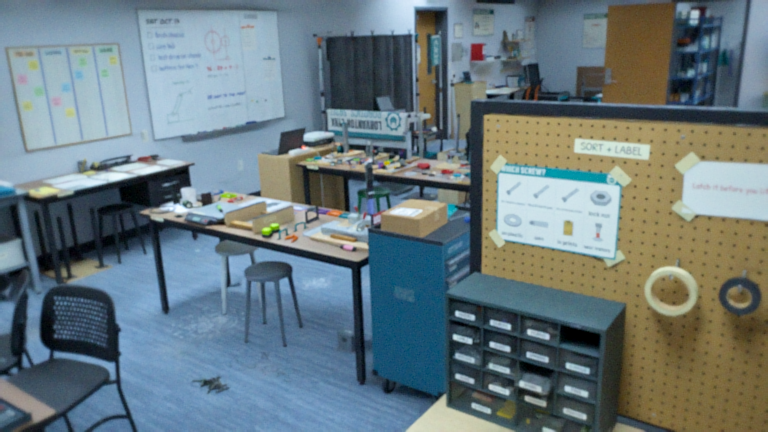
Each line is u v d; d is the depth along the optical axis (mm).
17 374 2721
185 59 6240
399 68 8853
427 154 9056
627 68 9328
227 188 6934
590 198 1436
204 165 6632
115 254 5609
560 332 1373
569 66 13047
